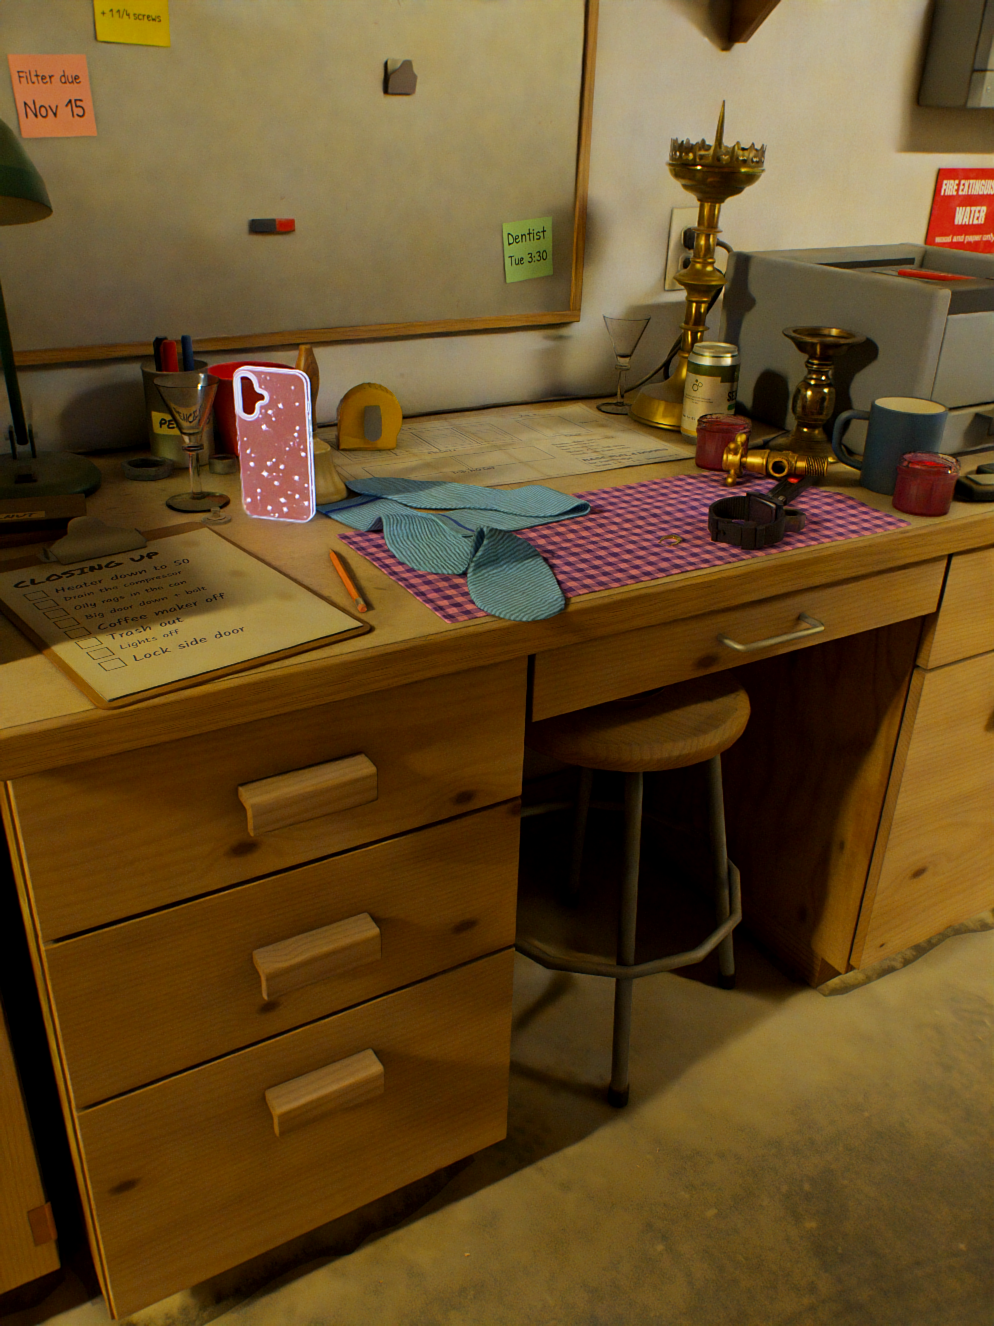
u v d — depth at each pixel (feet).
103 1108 3.149
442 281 4.859
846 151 5.755
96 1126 3.162
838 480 4.390
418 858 3.383
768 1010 5.241
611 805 5.519
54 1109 3.919
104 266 4.144
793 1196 4.353
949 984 5.434
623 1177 4.406
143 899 2.937
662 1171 4.436
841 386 4.691
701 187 4.585
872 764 4.706
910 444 4.124
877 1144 4.584
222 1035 3.267
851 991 5.371
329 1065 3.542
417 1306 3.913
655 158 5.197
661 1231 4.201
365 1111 3.722
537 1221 4.222
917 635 4.360
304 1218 3.782
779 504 3.717
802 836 5.178
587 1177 4.401
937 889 5.125
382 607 3.180
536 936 5.651
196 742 2.829
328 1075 3.506
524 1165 4.441
